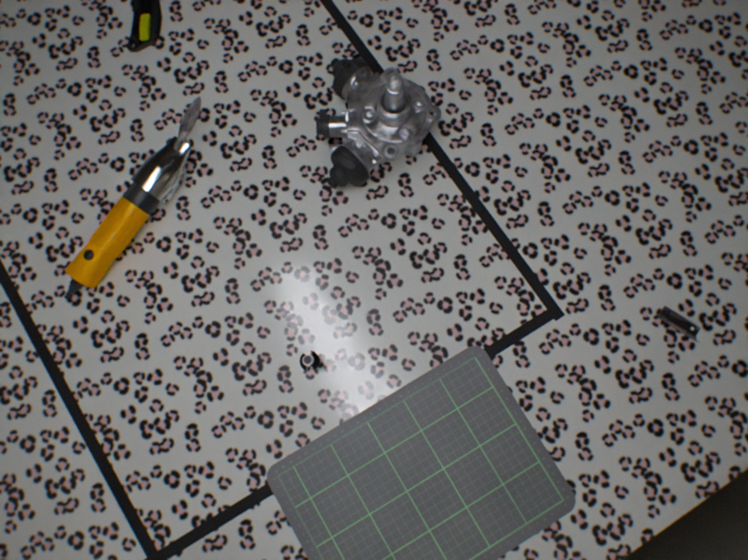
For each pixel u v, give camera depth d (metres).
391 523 0.724
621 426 0.746
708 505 1.171
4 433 0.755
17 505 0.737
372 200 0.809
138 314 0.783
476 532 0.721
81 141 0.832
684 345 0.765
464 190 0.810
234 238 0.801
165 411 0.758
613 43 0.851
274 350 0.771
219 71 0.851
